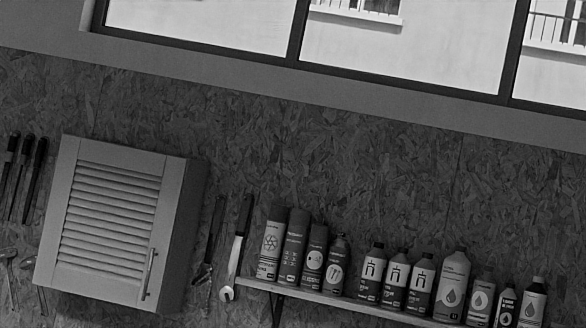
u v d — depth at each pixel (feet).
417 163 15.845
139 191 16.113
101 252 16.197
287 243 15.929
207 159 16.587
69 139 16.399
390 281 15.503
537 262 15.381
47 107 17.244
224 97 16.576
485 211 15.584
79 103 17.121
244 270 16.362
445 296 15.292
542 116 15.476
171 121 16.753
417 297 15.378
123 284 16.081
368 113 16.057
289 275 15.890
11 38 17.457
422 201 15.799
